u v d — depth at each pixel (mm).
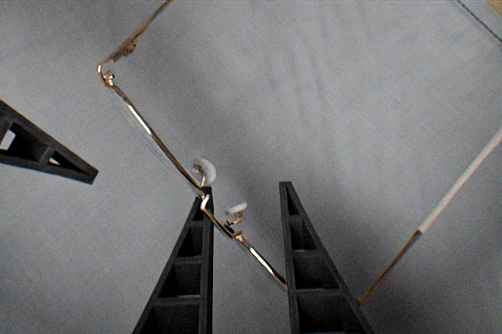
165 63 381
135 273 352
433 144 357
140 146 370
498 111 359
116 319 347
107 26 390
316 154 361
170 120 372
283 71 374
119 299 350
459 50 369
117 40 387
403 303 338
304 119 366
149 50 384
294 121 367
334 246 348
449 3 377
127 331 345
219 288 347
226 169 363
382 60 371
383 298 340
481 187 350
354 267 345
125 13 391
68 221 362
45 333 348
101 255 356
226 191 360
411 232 347
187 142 368
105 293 351
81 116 377
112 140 372
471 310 335
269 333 340
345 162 359
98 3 394
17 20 395
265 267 263
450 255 342
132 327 346
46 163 197
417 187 352
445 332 333
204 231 263
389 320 337
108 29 389
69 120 377
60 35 391
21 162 190
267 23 382
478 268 340
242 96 372
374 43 374
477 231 344
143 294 349
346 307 234
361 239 348
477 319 334
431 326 334
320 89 370
